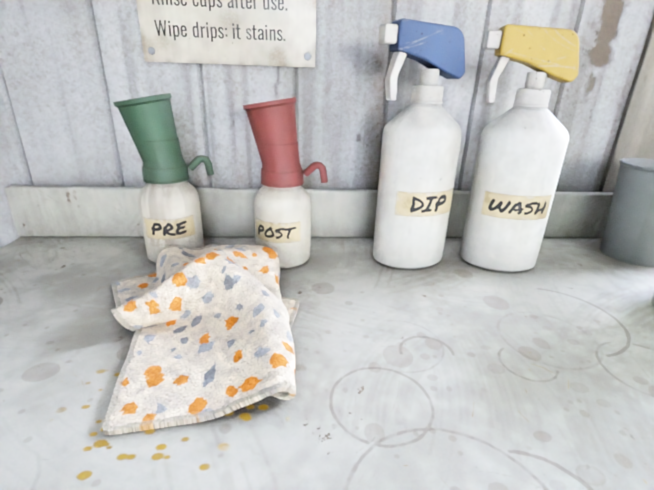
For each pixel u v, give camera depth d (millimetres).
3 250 490
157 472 222
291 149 424
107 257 480
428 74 410
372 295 414
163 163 425
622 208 503
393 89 405
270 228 441
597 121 547
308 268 469
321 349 328
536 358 325
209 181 545
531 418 266
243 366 280
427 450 240
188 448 237
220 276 345
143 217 444
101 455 230
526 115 416
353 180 556
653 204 474
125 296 388
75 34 463
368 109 519
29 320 353
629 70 523
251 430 250
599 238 594
